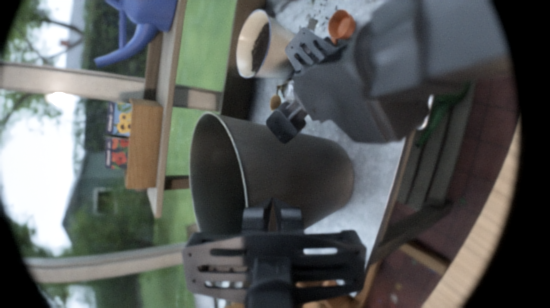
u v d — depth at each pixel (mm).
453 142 848
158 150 599
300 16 657
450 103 819
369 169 463
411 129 134
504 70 66
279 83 720
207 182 496
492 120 870
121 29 530
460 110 831
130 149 560
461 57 71
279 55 602
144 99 671
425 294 1033
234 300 186
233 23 767
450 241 977
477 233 284
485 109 896
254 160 332
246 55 717
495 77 858
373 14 120
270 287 143
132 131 554
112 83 678
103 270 778
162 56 639
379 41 112
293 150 402
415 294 1076
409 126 134
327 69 154
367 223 458
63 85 605
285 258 175
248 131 377
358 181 482
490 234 267
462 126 822
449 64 76
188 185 767
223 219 459
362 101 138
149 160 592
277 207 247
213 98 871
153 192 641
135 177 581
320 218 432
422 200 932
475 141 928
